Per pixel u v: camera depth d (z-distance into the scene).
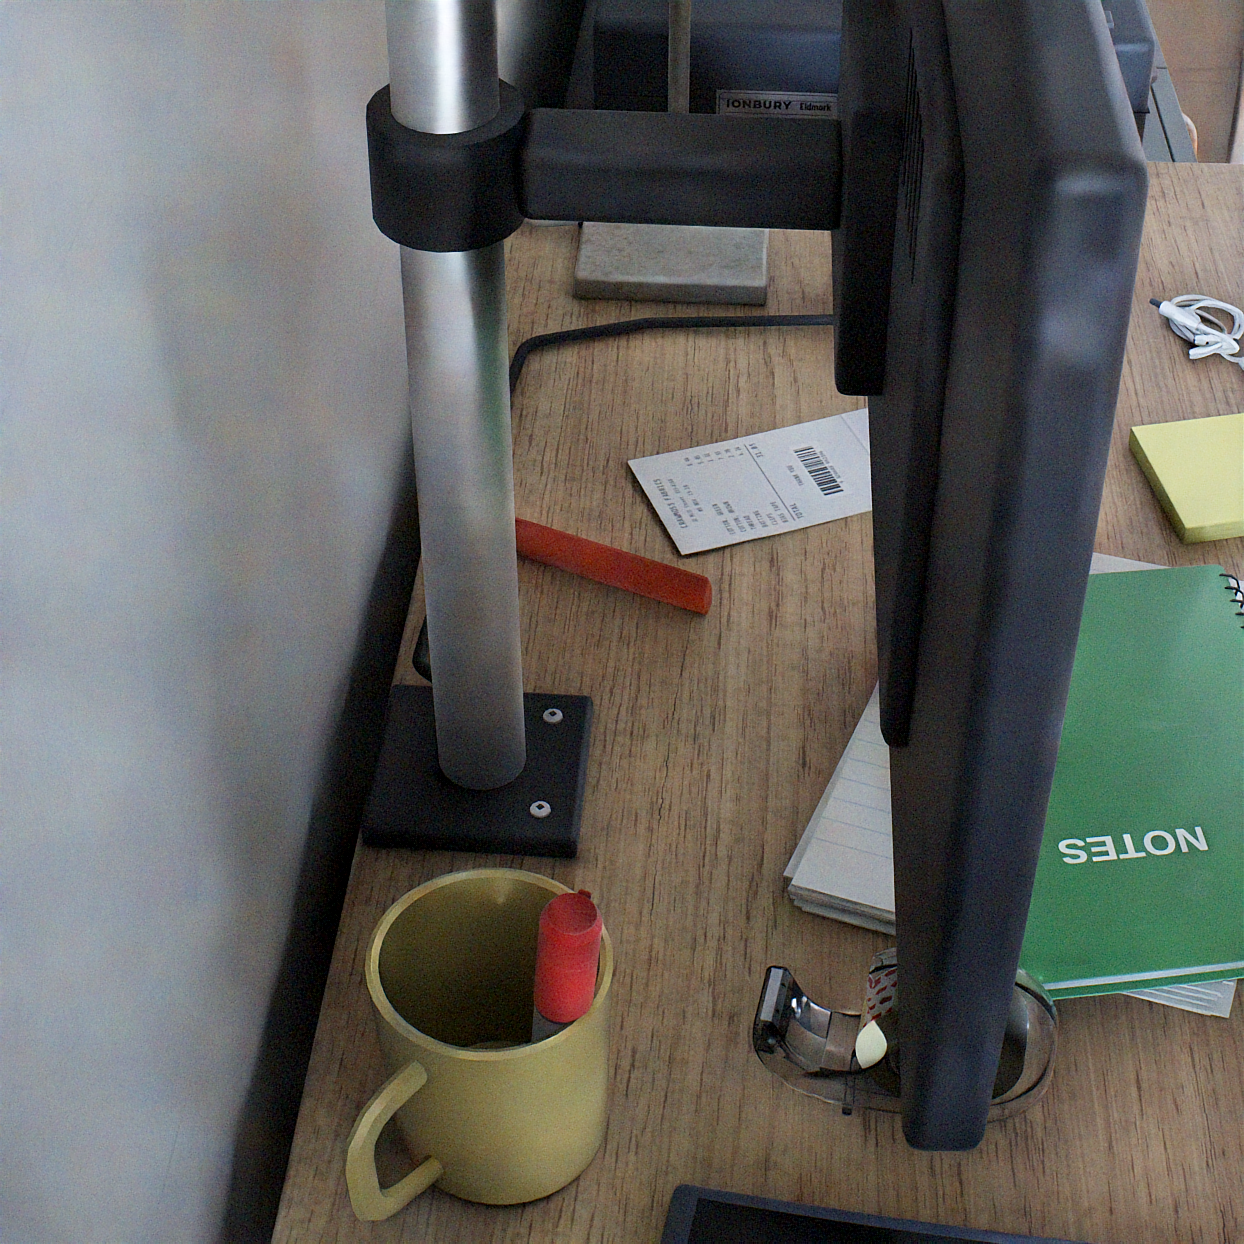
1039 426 0.385
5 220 0.438
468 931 0.638
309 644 0.764
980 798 0.432
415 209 0.637
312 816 0.769
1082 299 0.372
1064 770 0.757
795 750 0.801
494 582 0.718
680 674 0.839
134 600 0.537
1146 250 1.131
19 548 0.447
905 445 0.527
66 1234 0.457
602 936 0.607
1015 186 0.386
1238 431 0.970
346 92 0.818
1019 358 0.381
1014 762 0.426
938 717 0.479
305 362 0.753
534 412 0.996
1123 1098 0.649
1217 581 0.852
